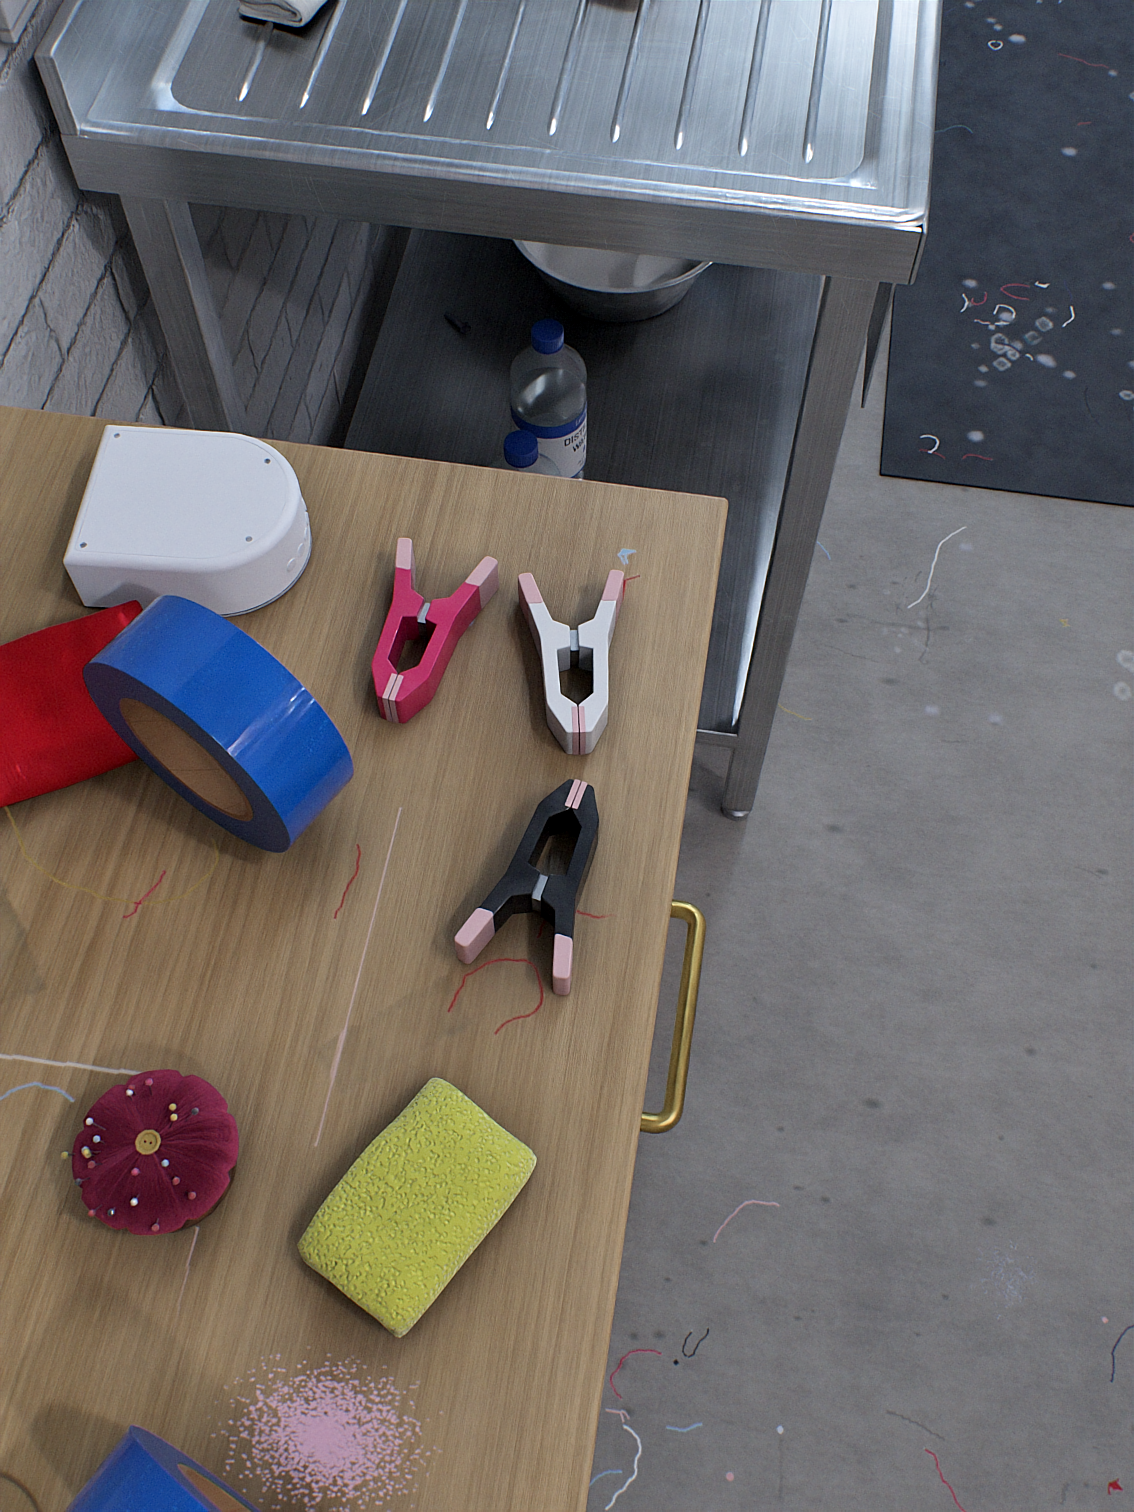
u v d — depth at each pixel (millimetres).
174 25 1071
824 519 1983
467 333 1879
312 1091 701
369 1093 700
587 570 852
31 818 773
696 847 1741
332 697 810
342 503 877
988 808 1766
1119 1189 1544
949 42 2479
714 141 1018
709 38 1074
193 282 1142
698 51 1063
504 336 1877
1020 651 1878
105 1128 648
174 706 656
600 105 1037
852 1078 1603
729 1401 1443
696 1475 1411
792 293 1914
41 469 890
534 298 1910
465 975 729
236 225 1436
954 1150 1564
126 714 718
